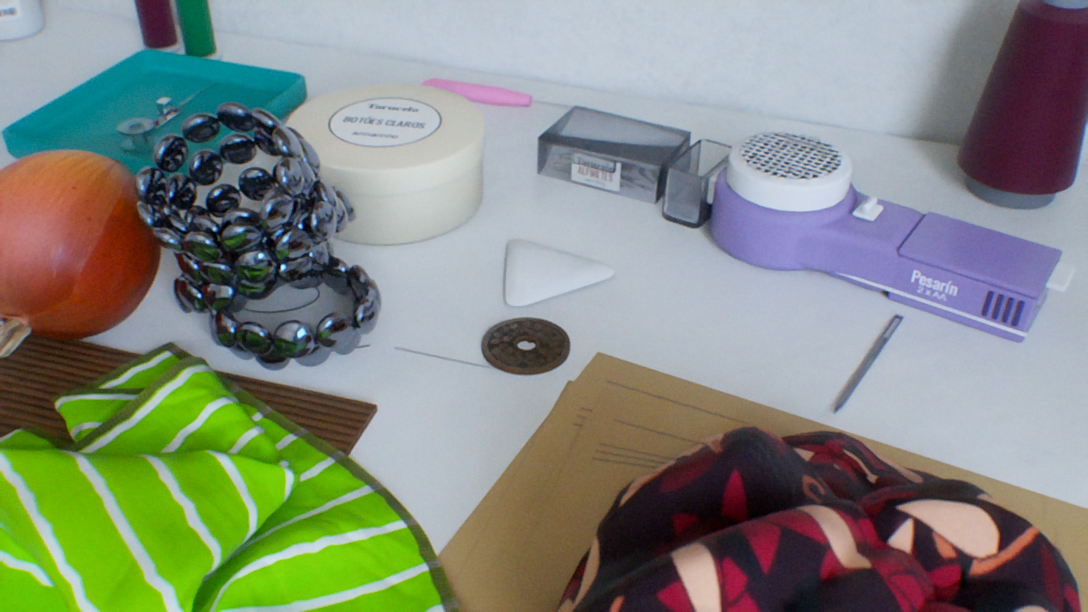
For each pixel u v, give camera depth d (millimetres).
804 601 256
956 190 571
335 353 451
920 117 617
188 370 403
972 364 449
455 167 510
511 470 394
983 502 284
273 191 408
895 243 476
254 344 415
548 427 413
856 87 620
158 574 313
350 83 677
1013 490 388
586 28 656
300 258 415
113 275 424
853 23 601
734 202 498
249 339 415
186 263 418
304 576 342
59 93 660
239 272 411
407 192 502
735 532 262
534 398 428
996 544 277
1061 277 454
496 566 356
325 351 439
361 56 713
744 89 644
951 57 593
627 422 415
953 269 460
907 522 285
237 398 419
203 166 452
